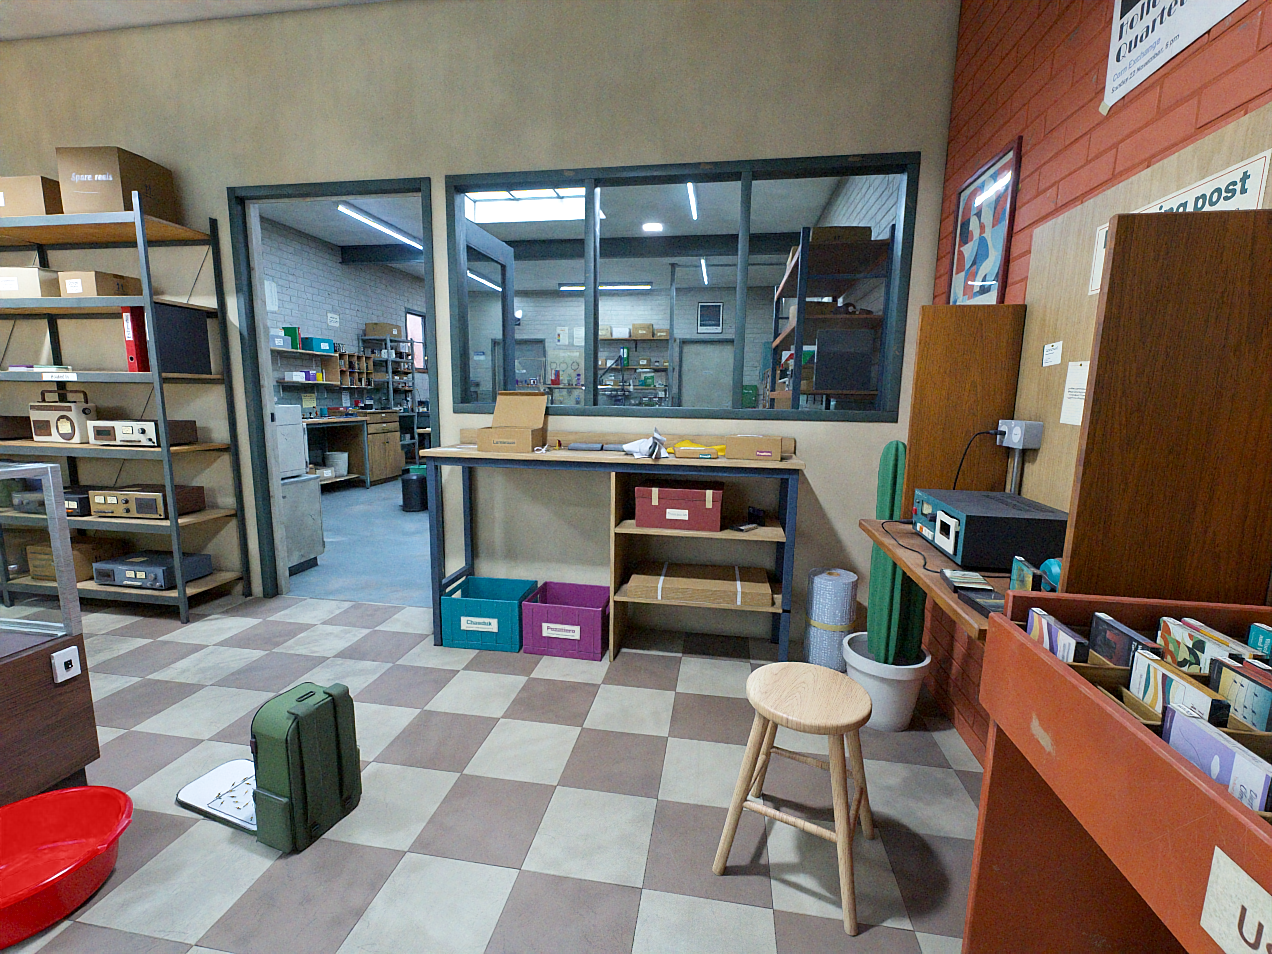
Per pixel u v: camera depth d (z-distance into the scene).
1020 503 1.352
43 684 1.482
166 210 2.744
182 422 2.856
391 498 6.078
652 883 1.331
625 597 2.376
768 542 2.622
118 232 2.748
